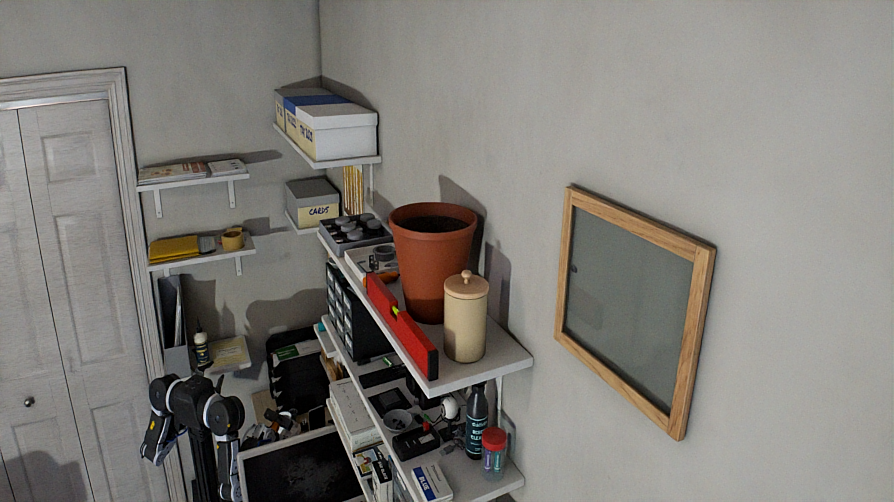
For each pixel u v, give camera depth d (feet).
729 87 2.216
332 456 6.468
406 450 4.218
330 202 7.956
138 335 8.168
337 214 8.068
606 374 3.034
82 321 7.726
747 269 2.238
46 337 7.524
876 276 1.752
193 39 7.413
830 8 1.787
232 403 6.145
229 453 6.067
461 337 3.668
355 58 6.741
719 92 2.264
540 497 3.942
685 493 2.675
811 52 1.875
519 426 4.104
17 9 6.290
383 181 6.299
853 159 1.785
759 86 2.089
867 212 1.760
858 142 1.761
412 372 3.688
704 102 2.340
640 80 2.662
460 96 4.372
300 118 6.332
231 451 6.107
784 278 2.085
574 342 3.272
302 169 8.620
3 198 6.826
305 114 6.100
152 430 6.478
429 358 3.477
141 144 7.441
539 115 3.448
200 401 6.160
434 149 4.933
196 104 7.653
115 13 6.865
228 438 6.070
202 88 7.636
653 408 2.731
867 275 1.781
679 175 2.514
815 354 1.991
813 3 1.841
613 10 2.767
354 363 5.419
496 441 3.982
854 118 1.764
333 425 6.401
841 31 1.763
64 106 6.929
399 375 5.191
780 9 1.962
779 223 2.081
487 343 3.962
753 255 2.205
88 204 7.382
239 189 8.246
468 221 4.318
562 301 3.329
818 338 1.975
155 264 7.254
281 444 6.125
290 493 6.302
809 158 1.936
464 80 4.283
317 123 5.848
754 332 2.236
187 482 9.049
